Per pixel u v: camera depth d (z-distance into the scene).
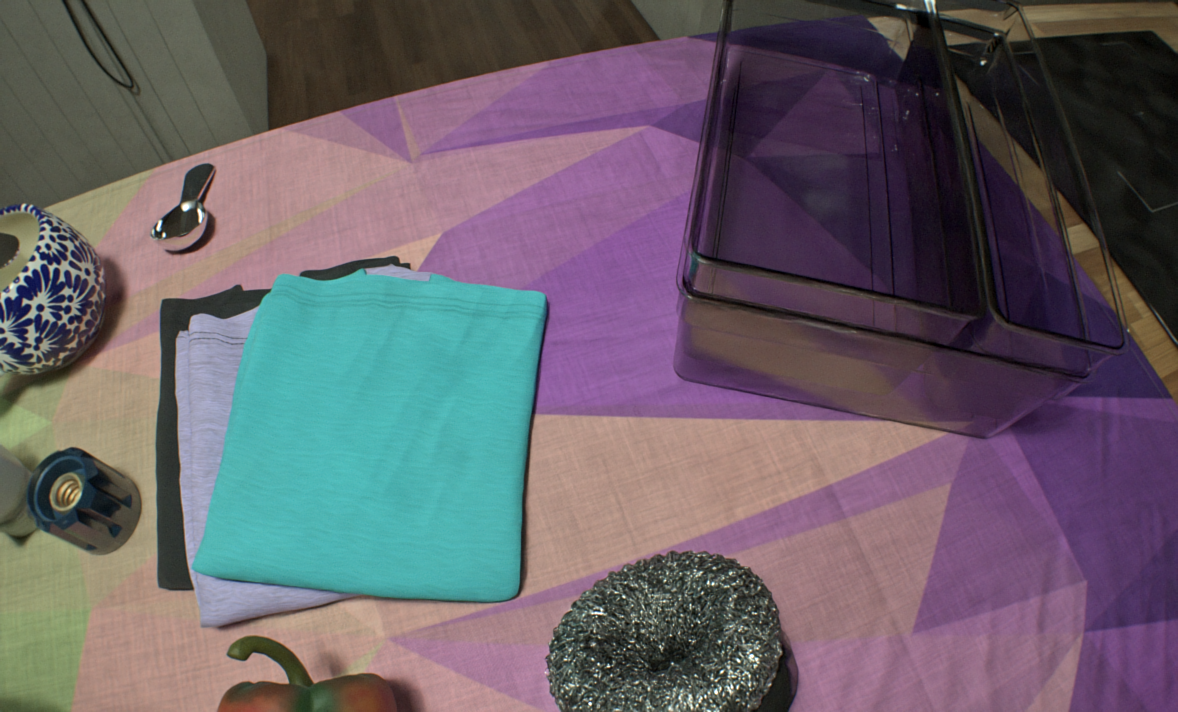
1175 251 0.431
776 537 0.332
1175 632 0.294
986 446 0.356
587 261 0.420
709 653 0.231
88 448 0.353
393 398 0.341
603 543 0.332
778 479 0.348
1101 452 0.352
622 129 0.482
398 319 0.369
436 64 1.963
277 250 0.426
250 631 0.305
